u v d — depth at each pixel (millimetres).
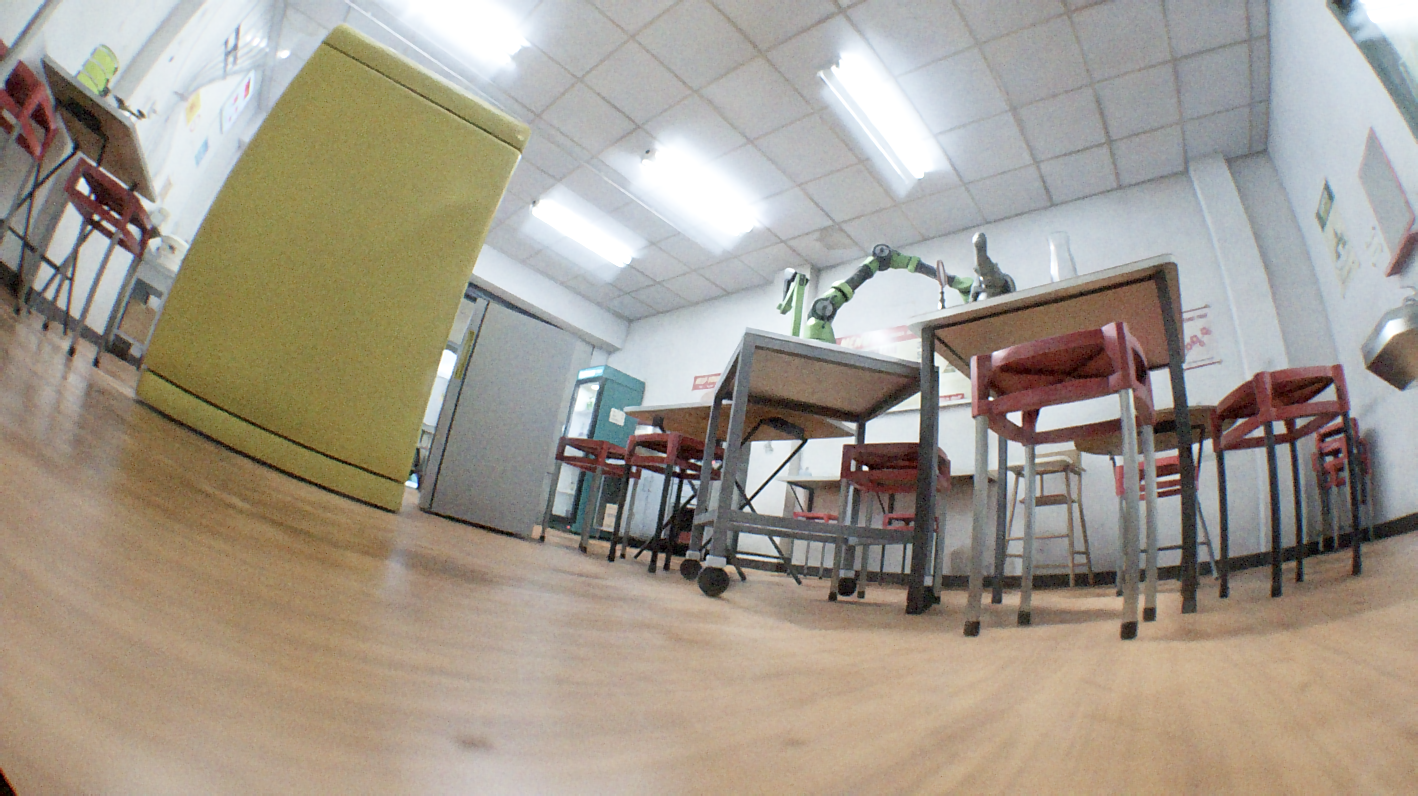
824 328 1672
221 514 309
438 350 1328
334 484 1032
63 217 927
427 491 1666
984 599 1717
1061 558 2914
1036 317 1266
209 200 3520
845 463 1566
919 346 4339
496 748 151
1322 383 777
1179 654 364
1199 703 203
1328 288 2115
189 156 2576
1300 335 2301
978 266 1452
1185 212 3192
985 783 163
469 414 1848
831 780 177
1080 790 136
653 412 2613
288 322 1042
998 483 1649
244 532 299
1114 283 1070
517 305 6407
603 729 206
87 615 55
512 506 1837
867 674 419
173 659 80
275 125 1079
